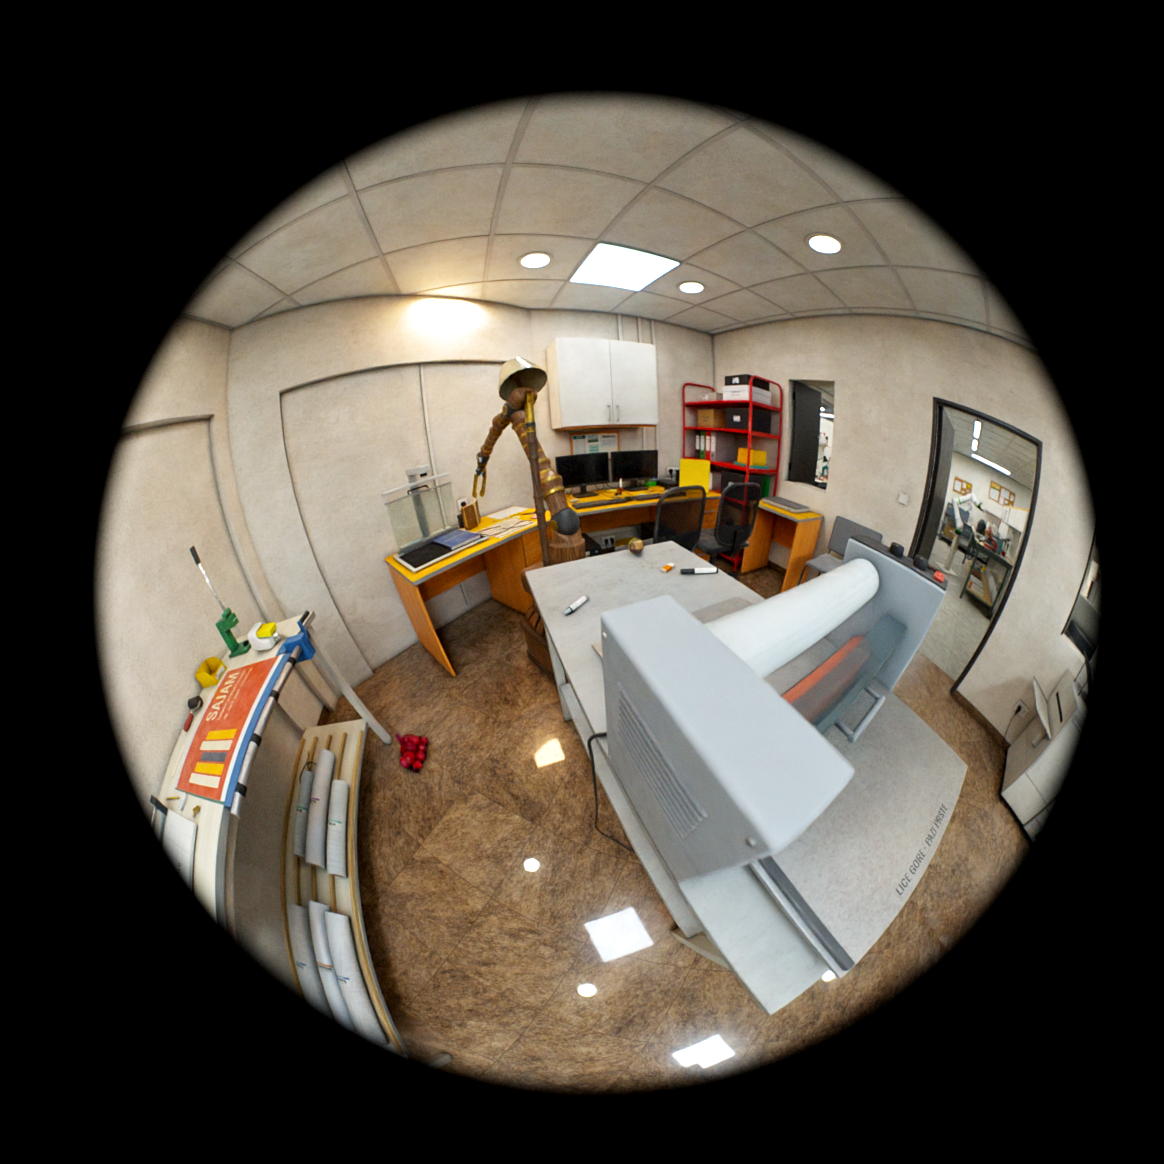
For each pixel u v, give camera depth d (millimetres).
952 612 1688
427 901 558
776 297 1132
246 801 340
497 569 2241
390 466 1498
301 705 1073
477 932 489
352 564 1472
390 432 1404
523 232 644
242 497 683
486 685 1663
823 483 3684
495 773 1163
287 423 802
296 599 1136
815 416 2022
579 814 997
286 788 650
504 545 2024
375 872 595
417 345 1214
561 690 1257
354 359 937
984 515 2488
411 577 1349
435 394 1541
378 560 1628
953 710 849
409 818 887
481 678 1713
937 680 1115
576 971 382
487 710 1497
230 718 313
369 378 1115
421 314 1099
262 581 895
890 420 1113
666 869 270
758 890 203
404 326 1065
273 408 658
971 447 1844
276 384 599
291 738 871
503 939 482
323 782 703
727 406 2418
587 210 511
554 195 379
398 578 1562
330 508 1244
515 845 861
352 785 779
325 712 1295
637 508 3047
